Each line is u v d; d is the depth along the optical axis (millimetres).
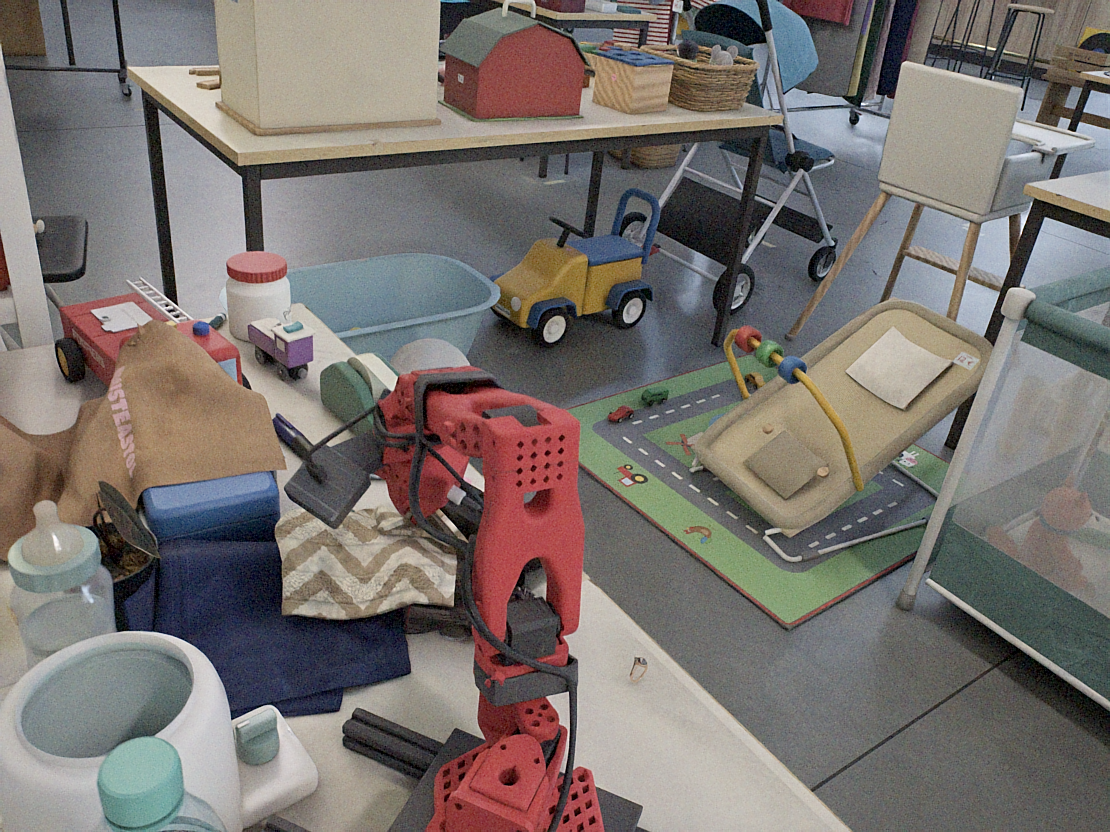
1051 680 1856
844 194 4831
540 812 517
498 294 2689
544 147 2273
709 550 2092
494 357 2820
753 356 2997
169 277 2617
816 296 3081
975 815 1557
